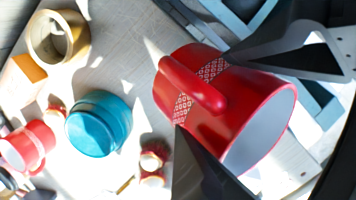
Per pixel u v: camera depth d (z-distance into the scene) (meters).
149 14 0.269
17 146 0.270
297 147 0.169
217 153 0.079
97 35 0.301
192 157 0.065
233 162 0.103
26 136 0.300
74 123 0.249
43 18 0.299
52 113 0.307
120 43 0.286
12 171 0.291
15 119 0.396
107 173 0.296
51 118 0.300
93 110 0.247
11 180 0.273
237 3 0.193
